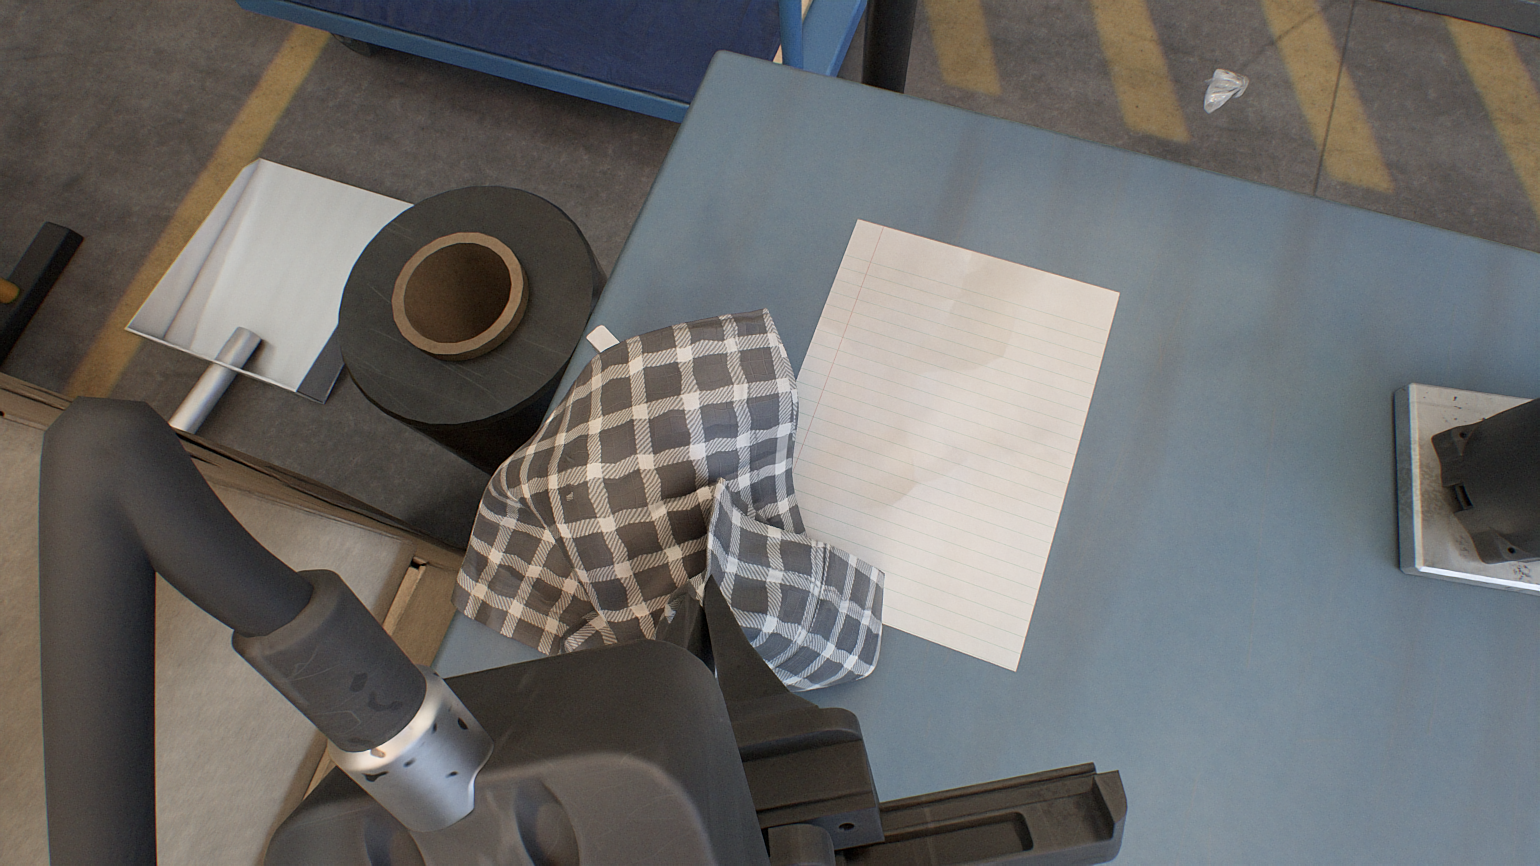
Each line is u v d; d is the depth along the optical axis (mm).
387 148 1176
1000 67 1134
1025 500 317
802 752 153
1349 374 322
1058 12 1154
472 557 318
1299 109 1078
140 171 1200
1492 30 1091
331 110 1206
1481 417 302
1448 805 275
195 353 1030
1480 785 276
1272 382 323
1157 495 314
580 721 78
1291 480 311
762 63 389
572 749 72
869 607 285
